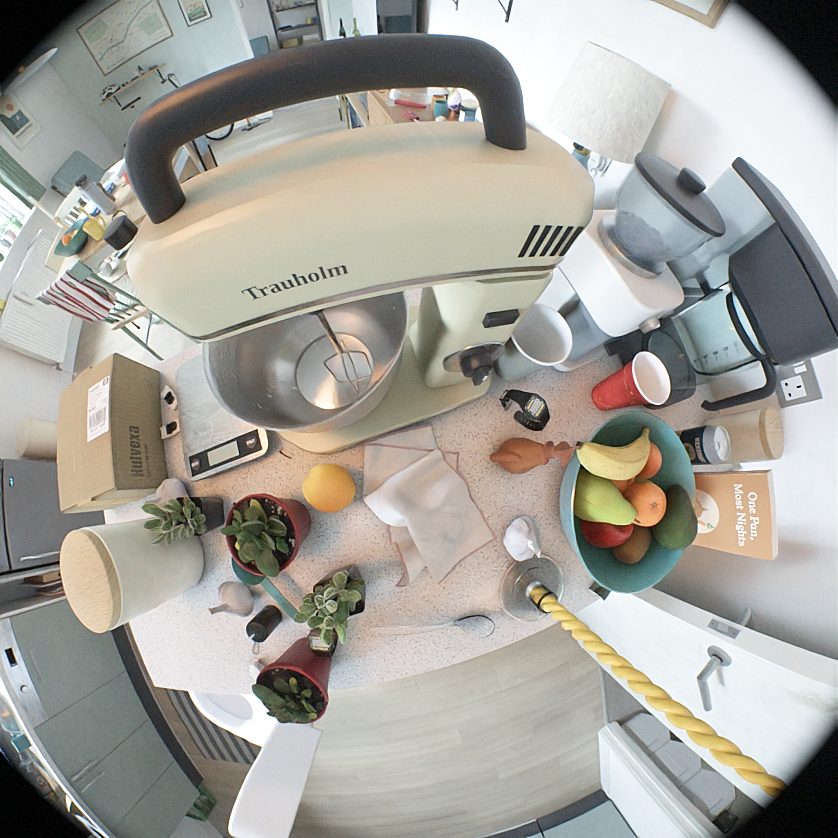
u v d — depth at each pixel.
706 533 0.252
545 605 0.255
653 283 0.210
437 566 0.303
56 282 0.488
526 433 0.365
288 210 0.083
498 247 0.120
